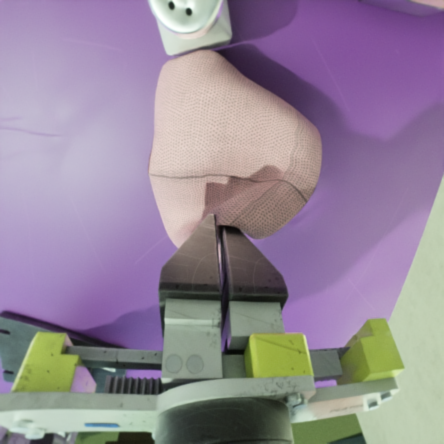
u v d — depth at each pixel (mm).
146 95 217
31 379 86
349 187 283
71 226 263
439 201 1036
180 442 75
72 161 233
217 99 161
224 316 121
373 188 287
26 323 304
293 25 206
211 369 95
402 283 362
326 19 206
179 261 116
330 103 240
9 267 274
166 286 103
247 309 110
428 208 309
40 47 188
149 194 260
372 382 110
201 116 162
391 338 117
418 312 1167
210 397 80
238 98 164
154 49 202
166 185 185
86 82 204
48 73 197
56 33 186
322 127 250
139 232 277
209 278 112
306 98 236
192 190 184
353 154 266
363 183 283
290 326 370
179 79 163
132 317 330
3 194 236
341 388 106
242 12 197
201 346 100
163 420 84
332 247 317
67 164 233
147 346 357
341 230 308
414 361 1179
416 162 278
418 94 243
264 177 181
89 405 80
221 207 153
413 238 327
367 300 367
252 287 113
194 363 96
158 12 118
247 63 217
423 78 236
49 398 78
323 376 108
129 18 188
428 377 1081
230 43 207
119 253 285
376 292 363
